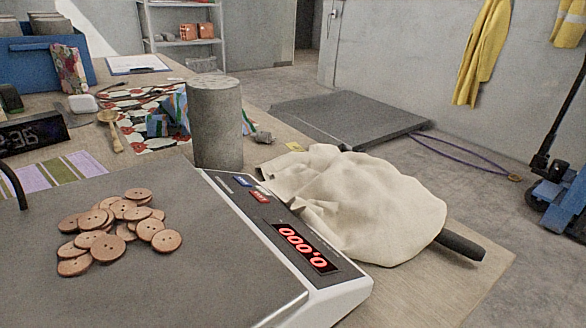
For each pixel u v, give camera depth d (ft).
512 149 8.910
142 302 0.796
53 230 0.996
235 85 1.791
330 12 12.832
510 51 8.292
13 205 1.088
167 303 0.798
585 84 7.284
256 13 15.091
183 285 0.848
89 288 0.821
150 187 1.233
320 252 1.219
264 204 1.457
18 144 2.074
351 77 12.914
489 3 8.099
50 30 3.084
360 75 12.515
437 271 1.431
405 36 10.540
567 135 7.820
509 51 8.310
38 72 3.102
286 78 15.248
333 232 1.558
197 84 1.764
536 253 5.643
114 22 11.652
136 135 2.455
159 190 1.220
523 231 6.168
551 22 7.460
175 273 0.881
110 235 0.949
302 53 21.226
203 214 1.111
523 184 7.769
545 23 7.554
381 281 1.363
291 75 15.818
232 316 0.778
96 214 1.010
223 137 1.858
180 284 0.850
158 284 0.846
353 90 13.023
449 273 1.424
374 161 1.876
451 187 7.443
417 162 8.449
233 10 14.317
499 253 1.556
